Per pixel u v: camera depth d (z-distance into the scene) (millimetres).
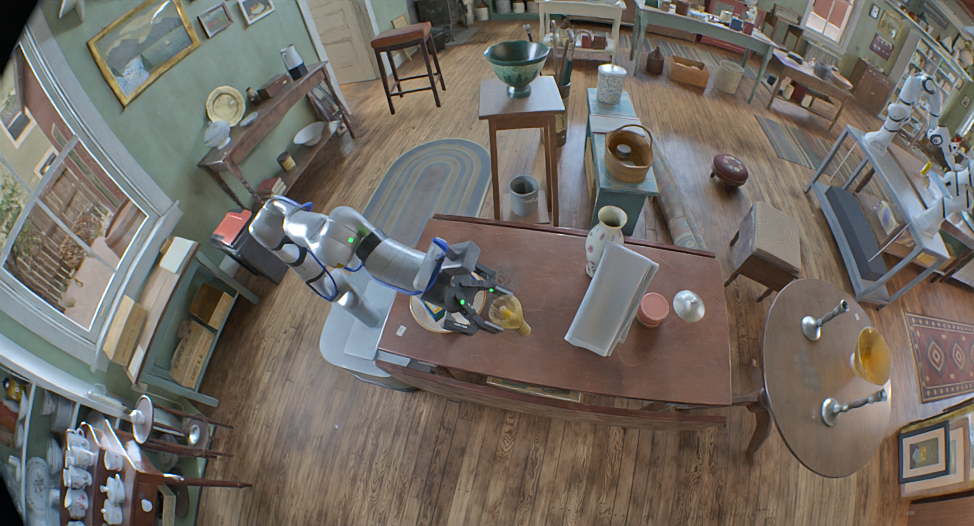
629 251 654
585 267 824
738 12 2980
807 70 2100
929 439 650
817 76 2040
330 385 1405
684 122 2387
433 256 475
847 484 882
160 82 872
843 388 597
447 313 528
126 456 484
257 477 1127
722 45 3548
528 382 683
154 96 870
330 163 2342
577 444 1235
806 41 3033
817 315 725
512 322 591
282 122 1988
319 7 2312
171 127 1066
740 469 1080
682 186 1969
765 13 3013
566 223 1839
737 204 1876
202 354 1253
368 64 3000
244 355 1490
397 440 1269
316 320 1597
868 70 2555
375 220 1941
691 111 2493
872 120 2934
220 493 1042
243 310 1653
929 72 1686
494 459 1221
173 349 1296
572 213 1876
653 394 646
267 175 1987
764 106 2656
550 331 741
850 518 770
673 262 818
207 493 1025
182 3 743
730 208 1858
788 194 1927
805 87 2268
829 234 1715
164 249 1139
